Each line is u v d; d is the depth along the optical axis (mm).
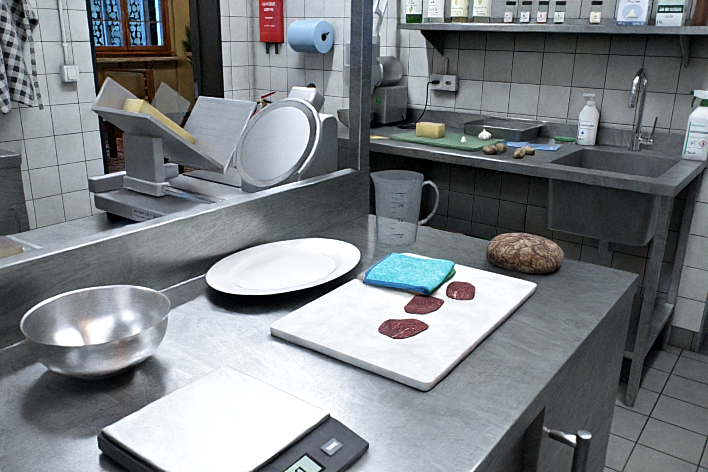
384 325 1011
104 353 812
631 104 2496
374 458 725
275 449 687
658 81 2671
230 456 674
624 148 2776
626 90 2758
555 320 1085
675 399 2475
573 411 1077
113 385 861
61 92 3078
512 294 1153
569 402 1038
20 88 2759
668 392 2523
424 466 713
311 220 1501
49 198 3138
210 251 1257
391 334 987
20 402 818
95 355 809
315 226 1519
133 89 8389
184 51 9340
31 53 2772
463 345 960
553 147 2742
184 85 9881
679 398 2482
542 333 1037
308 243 1384
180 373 895
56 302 935
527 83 3016
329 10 3606
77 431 762
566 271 1312
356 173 1613
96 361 813
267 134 1622
